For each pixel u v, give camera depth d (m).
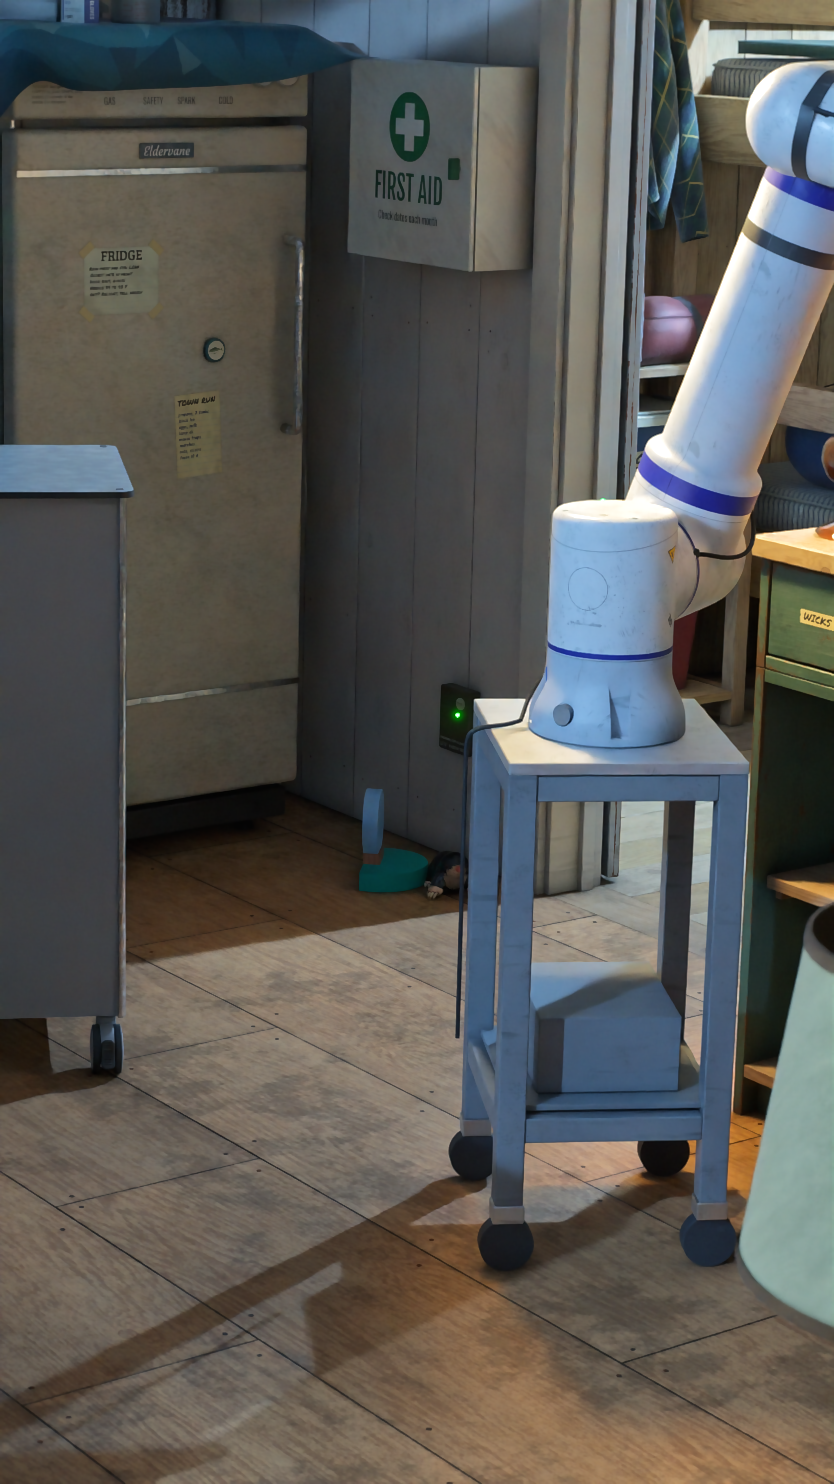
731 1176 4.313
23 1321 3.801
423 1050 4.780
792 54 6.714
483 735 4.058
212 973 5.115
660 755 3.867
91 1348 3.732
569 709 3.901
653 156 6.744
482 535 5.617
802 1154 1.736
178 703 5.691
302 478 6.060
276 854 5.802
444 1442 3.518
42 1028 4.834
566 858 5.596
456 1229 4.108
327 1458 3.473
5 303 5.346
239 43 5.447
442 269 5.615
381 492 5.853
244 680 5.767
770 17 6.626
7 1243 4.029
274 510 5.726
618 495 5.510
